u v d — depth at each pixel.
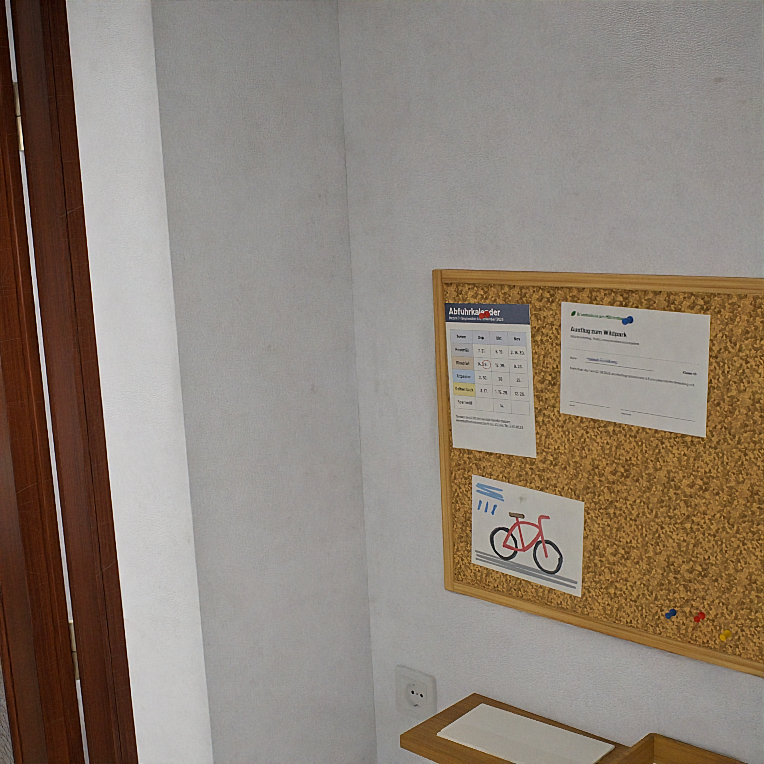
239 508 1.594
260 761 1.670
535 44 1.415
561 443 1.477
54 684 1.802
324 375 1.693
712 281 1.283
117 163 1.515
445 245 1.574
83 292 1.601
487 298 1.522
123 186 1.514
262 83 1.551
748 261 1.267
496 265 1.518
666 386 1.352
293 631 1.695
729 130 1.257
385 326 1.682
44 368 2.417
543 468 1.504
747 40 1.223
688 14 1.266
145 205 1.486
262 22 1.541
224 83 1.503
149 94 1.439
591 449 1.445
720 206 1.279
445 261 1.580
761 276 1.259
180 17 1.441
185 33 1.450
